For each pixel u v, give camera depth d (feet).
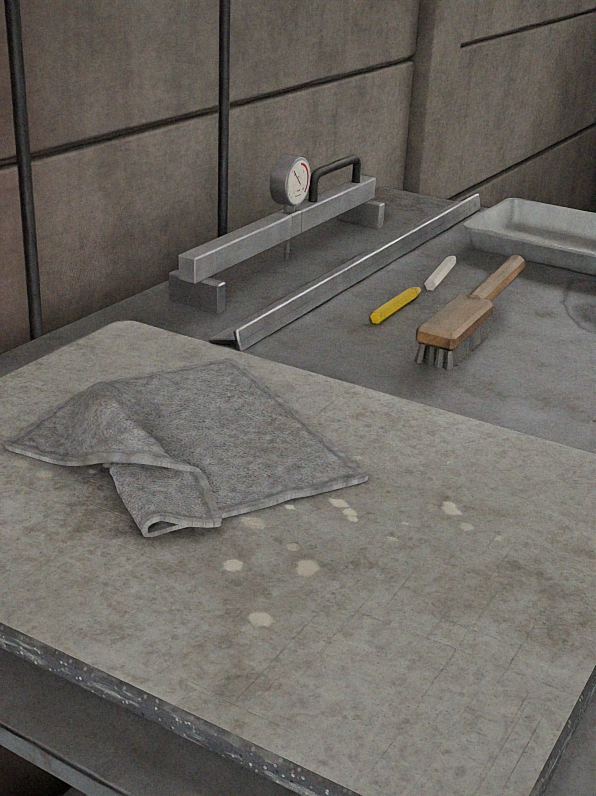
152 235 4.692
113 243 4.481
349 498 2.746
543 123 8.676
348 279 4.278
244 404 3.162
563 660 2.218
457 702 2.092
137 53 4.287
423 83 6.440
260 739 1.982
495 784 1.910
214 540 2.551
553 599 2.403
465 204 5.204
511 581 2.456
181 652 2.188
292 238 4.828
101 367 3.380
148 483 2.688
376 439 3.035
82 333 3.774
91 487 2.739
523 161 8.604
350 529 2.618
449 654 2.219
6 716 2.097
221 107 4.317
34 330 3.725
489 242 4.716
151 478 2.721
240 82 4.941
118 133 4.384
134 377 3.294
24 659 2.246
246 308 4.052
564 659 2.221
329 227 4.998
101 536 2.545
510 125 8.054
